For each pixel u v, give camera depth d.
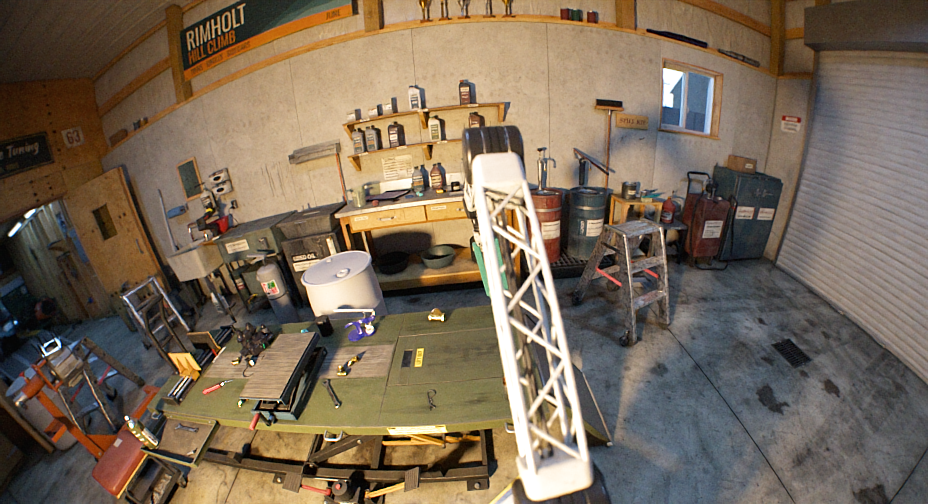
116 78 1.237
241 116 1.958
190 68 1.513
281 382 0.893
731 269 2.867
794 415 1.218
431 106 2.296
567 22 1.972
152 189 2.009
